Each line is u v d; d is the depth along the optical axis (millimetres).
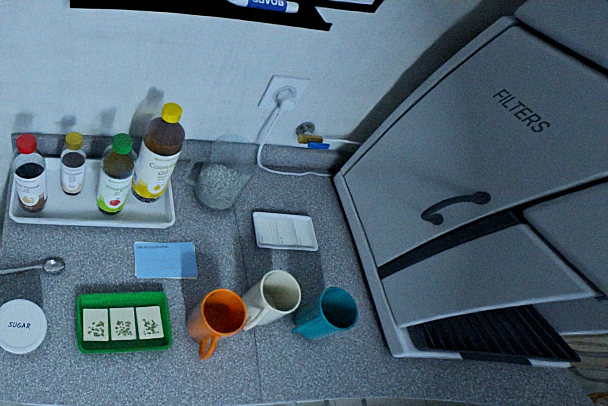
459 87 491
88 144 851
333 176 827
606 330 502
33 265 752
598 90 372
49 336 677
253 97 704
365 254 678
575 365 1077
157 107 760
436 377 573
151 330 663
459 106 490
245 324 631
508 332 544
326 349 619
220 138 818
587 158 375
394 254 600
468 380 568
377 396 565
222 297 630
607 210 362
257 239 741
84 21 606
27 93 757
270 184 824
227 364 626
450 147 501
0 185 1053
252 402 586
